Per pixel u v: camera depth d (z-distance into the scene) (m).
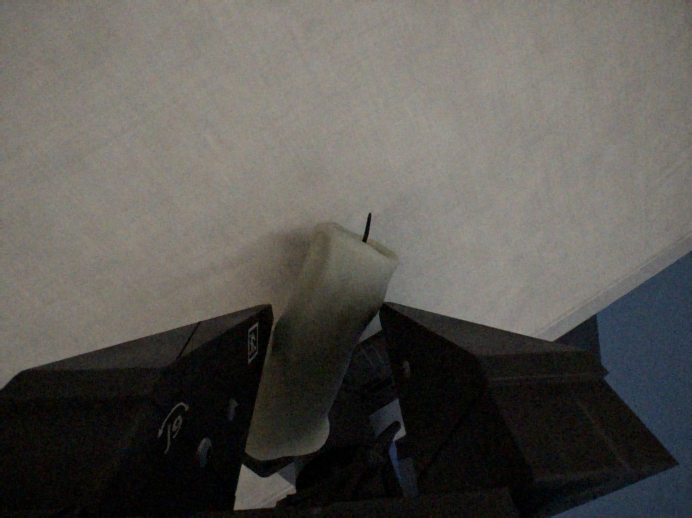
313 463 0.166
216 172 0.166
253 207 0.179
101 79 0.138
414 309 0.111
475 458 0.051
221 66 0.149
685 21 0.205
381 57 0.166
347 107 0.171
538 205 0.233
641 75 0.213
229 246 0.184
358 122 0.176
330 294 0.110
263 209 0.181
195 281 0.187
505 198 0.223
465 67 0.179
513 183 0.220
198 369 0.057
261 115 0.162
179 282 0.184
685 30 0.208
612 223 0.263
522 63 0.187
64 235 0.159
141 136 0.151
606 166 0.236
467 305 0.254
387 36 0.162
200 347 0.059
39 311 0.170
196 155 0.161
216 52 0.146
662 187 0.262
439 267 0.231
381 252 0.134
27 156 0.142
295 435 0.118
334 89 0.166
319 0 0.149
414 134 0.187
